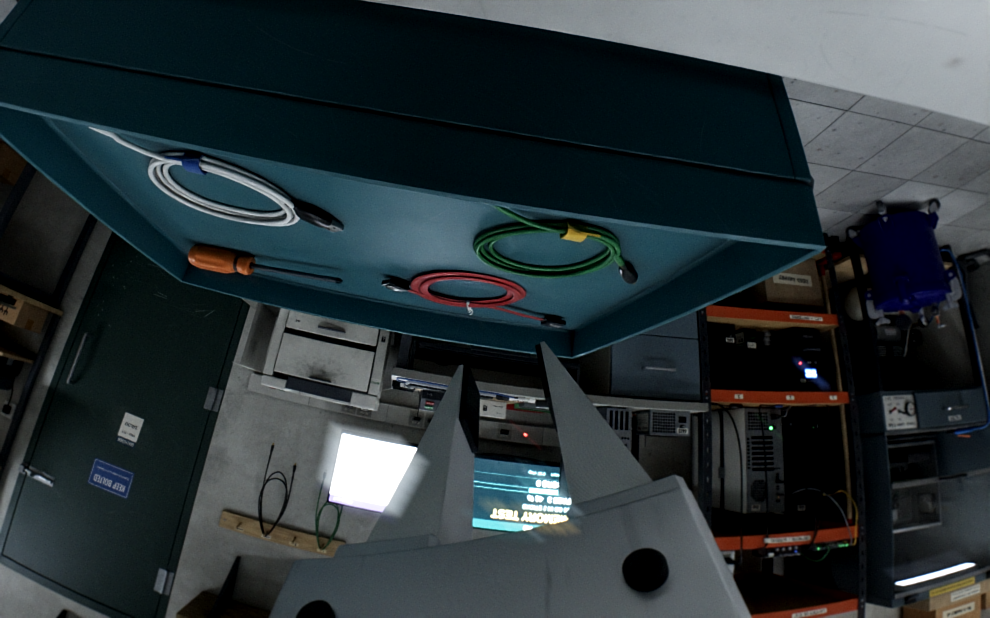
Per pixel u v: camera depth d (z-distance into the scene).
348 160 0.208
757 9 0.114
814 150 1.403
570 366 1.540
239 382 2.038
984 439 1.281
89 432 1.841
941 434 1.507
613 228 0.275
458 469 0.115
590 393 1.653
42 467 1.721
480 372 2.051
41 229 2.374
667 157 0.214
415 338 2.130
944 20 0.099
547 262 0.339
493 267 0.345
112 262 2.307
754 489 1.426
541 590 0.052
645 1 0.121
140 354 2.067
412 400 2.035
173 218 0.424
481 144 0.215
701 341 1.614
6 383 1.818
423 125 0.219
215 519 1.699
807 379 1.573
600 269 0.336
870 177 1.461
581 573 0.052
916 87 0.120
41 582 1.437
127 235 0.412
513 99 0.229
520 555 0.059
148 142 0.293
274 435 1.920
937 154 1.280
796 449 1.487
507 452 1.913
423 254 0.368
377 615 0.055
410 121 0.220
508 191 0.203
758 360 1.847
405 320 0.520
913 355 1.831
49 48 0.238
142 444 1.842
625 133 0.221
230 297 2.256
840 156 1.400
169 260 0.495
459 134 0.217
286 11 0.256
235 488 1.780
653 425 1.442
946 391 1.382
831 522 1.326
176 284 2.272
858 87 0.127
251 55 0.239
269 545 1.659
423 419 1.963
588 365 1.742
